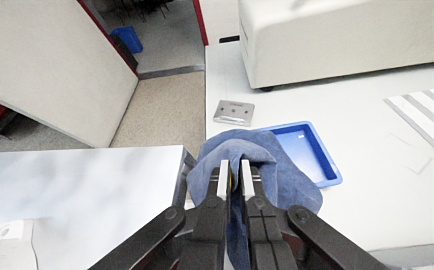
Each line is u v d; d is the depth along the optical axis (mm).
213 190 86
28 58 851
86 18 1236
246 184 85
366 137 244
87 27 1236
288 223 64
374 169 216
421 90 287
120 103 1500
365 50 258
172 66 1965
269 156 149
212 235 57
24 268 154
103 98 1311
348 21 215
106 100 1340
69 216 188
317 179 212
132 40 2112
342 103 289
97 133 1218
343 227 182
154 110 1530
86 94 1164
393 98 282
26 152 254
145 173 210
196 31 2499
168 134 1337
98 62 1302
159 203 185
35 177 225
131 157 227
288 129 251
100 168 222
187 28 2607
